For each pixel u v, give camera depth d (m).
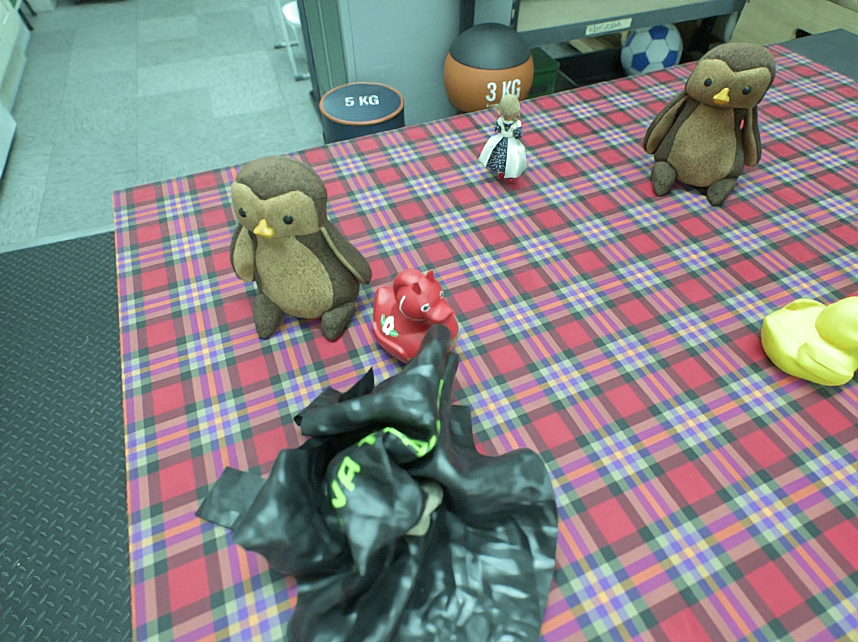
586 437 0.422
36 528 1.072
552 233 0.589
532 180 0.657
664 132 0.628
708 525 0.377
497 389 0.452
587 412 0.437
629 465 0.406
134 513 0.383
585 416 0.435
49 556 1.036
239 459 0.410
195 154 1.981
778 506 0.386
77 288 1.518
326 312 0.479
